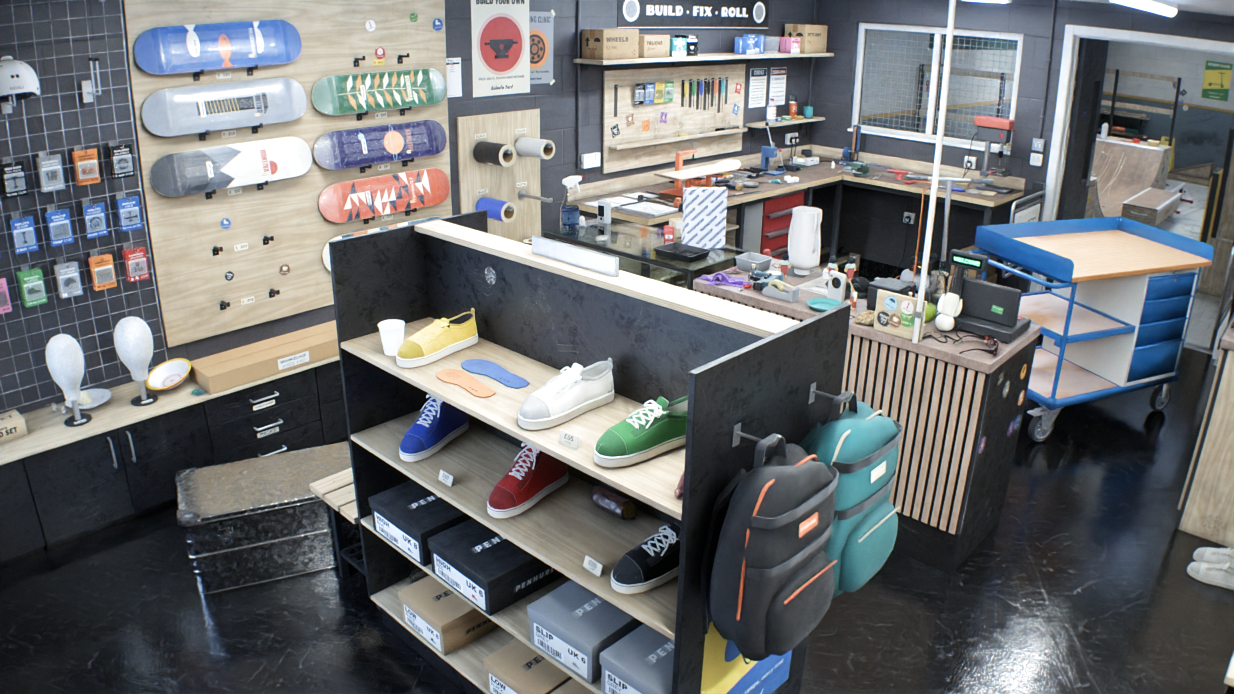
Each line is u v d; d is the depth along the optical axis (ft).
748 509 5.612
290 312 14.265
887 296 10.810
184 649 9.522
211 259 13.026
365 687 9.139
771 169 22.220
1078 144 20.263
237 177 12.783
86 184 11.413
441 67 15.158
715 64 20.668
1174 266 14.214
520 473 7.912
